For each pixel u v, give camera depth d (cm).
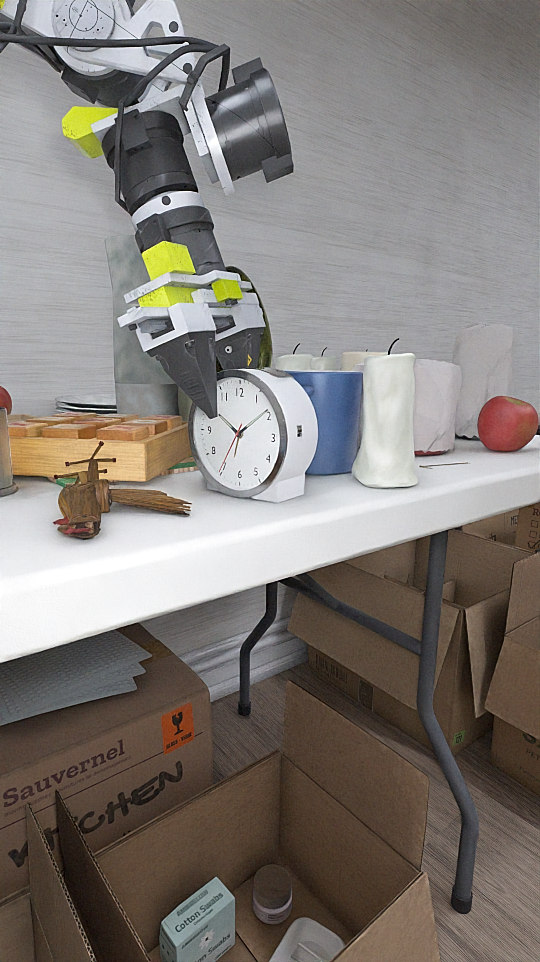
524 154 178.4
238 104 38.0
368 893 76.7
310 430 41.4
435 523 47.8
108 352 106.9
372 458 46.8
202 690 90.0
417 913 66.0
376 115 137.1
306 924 80.5
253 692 140.5
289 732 86.5
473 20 152.1
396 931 63.4
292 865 90.5
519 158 177.2
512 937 81.4
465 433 75.4
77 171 97.4
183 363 38.6
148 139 38.0
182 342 37.3
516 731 109.9
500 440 65.2
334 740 78.5
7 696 83.2
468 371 73.6
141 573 30.8
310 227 131.1
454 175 159.3
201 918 74.4
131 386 68.7
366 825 75.5
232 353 46.7
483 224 172.1
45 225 95.8
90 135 40.2
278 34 116.4
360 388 51.4
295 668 151.7
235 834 85.4
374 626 92.3
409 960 64.5
